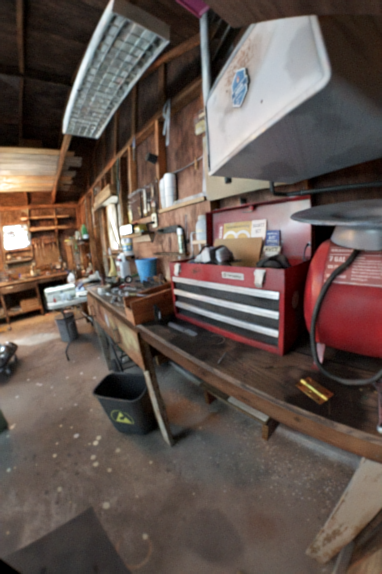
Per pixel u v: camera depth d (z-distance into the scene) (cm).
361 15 22.3
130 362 195.8
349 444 28.9
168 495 70.9
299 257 66.7
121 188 211.6
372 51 23.9
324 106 25.6
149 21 57.3
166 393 151.3
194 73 119.4
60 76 151.3
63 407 122.9
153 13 83.1
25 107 163.1
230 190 107.2
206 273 66.9
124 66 86.8
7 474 58.2
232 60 40.2
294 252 72.6
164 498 69.1
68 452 86.1
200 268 68.5
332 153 44.8
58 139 239.7
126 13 48.9
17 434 87.1
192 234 134.5
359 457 76.4
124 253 212.9
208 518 60.3
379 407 28.9
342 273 39.5
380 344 34.7
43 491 57.7
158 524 55.9
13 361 172.8
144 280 145.3
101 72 83.8
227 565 39.8
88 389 148.6
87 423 112.1
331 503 60.1
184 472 84.7
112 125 235.5
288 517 57.8
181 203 135.4
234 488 75.3
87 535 44.0
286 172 62.5
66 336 233.7
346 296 37.9
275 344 54.4
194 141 131.7
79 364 185.4
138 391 124.7
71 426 106.6
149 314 81.5
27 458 73.1
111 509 59.2
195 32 103.7
